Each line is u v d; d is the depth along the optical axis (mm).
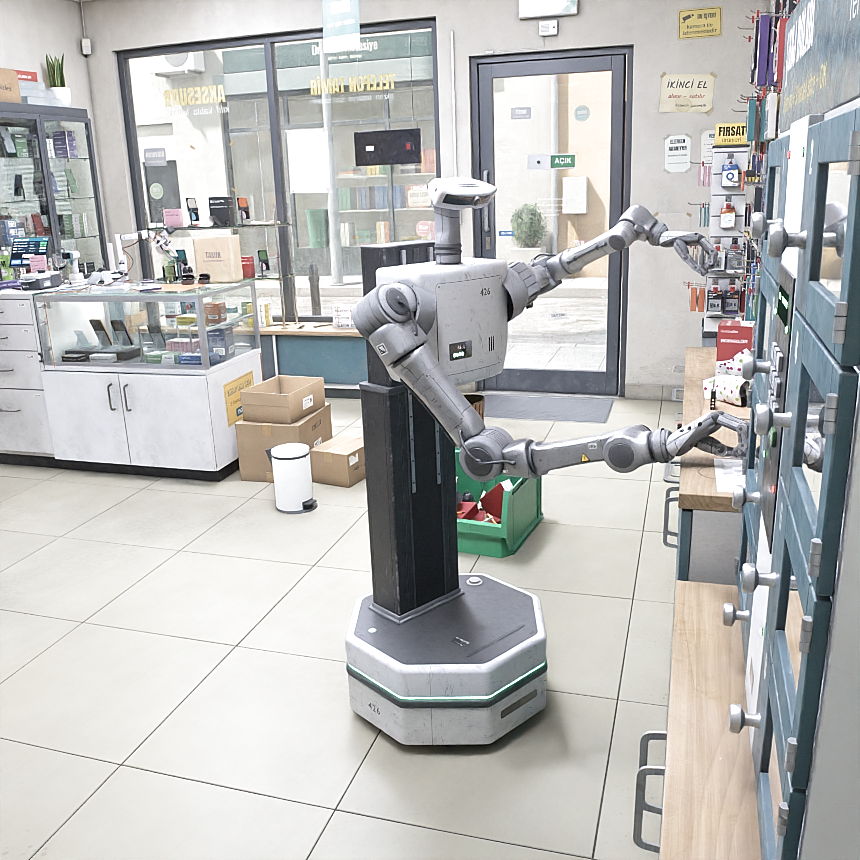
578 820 1875
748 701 1047
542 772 2037
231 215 5757
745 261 3434
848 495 580
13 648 2677
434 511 2270
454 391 1805
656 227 2223
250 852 1815
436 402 1805
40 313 4143
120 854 1816
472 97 5209
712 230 4067
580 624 2713
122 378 4062
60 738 2221
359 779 2036
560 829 1851
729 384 1909
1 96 4856
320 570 3166
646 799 1931
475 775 2036
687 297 5128
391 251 2006
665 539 2079
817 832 657
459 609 2317
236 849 1825
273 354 5712
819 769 641
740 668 1147
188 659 2589
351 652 2189
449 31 5087
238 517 3704
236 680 2470
